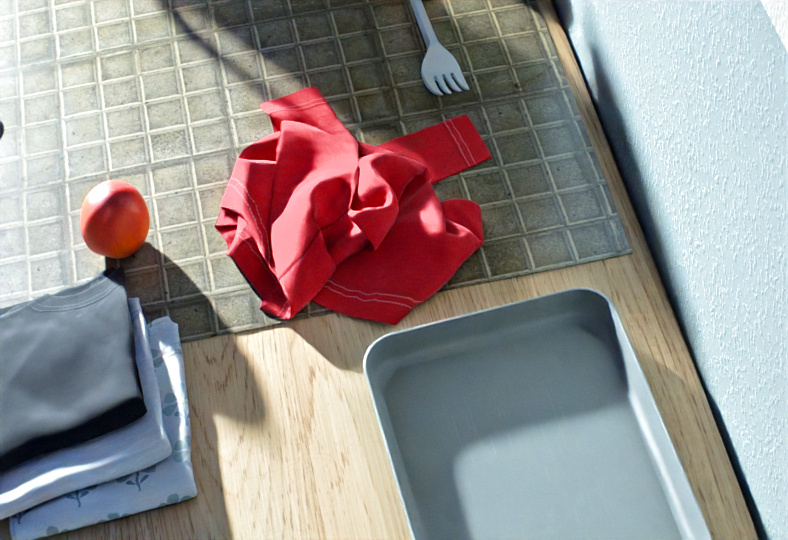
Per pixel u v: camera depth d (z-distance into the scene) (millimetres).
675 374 1224
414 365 1234
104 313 1248
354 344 1252
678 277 1254
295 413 1210
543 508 1147
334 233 1297
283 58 1467
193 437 1198
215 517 1152
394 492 1162
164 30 1498
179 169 1379
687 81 1159
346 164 1326
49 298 1278
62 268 1309
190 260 1311
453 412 1204
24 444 1160
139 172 1378
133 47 1484
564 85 1433
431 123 1406
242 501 1161
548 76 1441
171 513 1155
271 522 1148
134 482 1155
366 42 1478
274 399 1219
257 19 1504
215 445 1193
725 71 1074
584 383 1218
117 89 1447
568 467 1169
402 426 1197
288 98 1428
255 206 1310
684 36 1150
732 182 1094
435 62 1447
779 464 1077
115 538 1142
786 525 1079
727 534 1130
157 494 1148
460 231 1289
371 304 1269
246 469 1179
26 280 1302
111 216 1280
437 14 1500
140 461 1158
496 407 1206
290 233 1285
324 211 1306
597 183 1354
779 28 963
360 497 1160
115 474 1154
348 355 1245
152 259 1313
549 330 1252
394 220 1289
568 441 1184
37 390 1196
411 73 1449
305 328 1263
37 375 1205
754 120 1032
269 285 1289
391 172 1329
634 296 1275
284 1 1519
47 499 1144
